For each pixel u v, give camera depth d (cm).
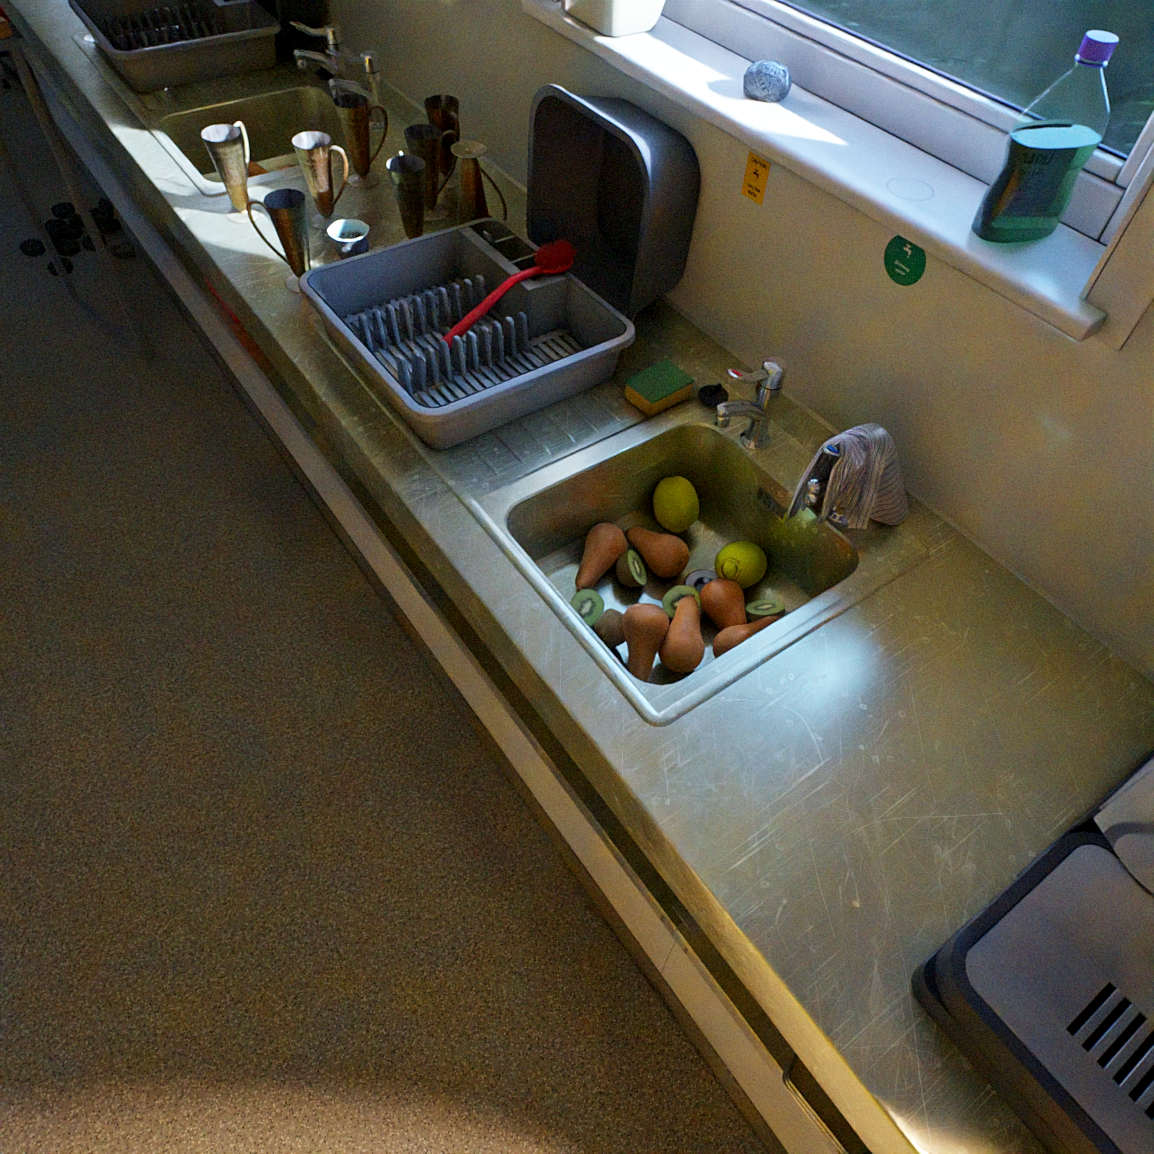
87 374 271.7
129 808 182.8
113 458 248.7
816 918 85.1
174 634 211.2
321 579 224.0
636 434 129.0
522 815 185.7
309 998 161.1
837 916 85.4
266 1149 146.1
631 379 132.2
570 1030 159.6
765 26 123.9
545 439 128.3
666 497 133.2
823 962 82.5
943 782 95.1
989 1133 74.2
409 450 125.0
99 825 180.2
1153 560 98.6
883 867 88.7
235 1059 154.3
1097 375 94.5
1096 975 75.6
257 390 238.4
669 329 146.7
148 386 269.4
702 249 138.8
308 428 199.7
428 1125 149.3
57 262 282.4
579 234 156.5
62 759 189.2
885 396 120.8
